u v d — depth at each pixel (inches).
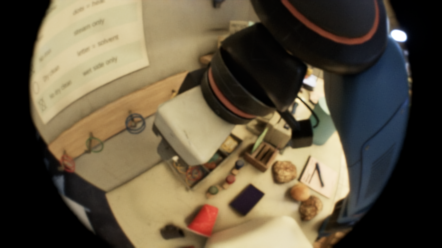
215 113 3.45
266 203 10.32
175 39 11.07
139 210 7.53
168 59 11.45
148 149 13.21
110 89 7.60
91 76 5.62
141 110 10.23
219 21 14.36
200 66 15.31
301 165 14.58
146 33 8.51
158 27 9.12
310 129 3.34
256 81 2.52
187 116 2.91
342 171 29.56
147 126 12.17
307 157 15.63
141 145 12.12
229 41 2.65
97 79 6.19
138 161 12.23
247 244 3.14
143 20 7.71
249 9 17.89
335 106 2.03
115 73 7.48
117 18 5.71
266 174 14.42
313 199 7.92
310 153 16.19
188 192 12.02
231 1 14.14
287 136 16.02
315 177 11.61
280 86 2.30
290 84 2.17
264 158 15.06
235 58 2.67
